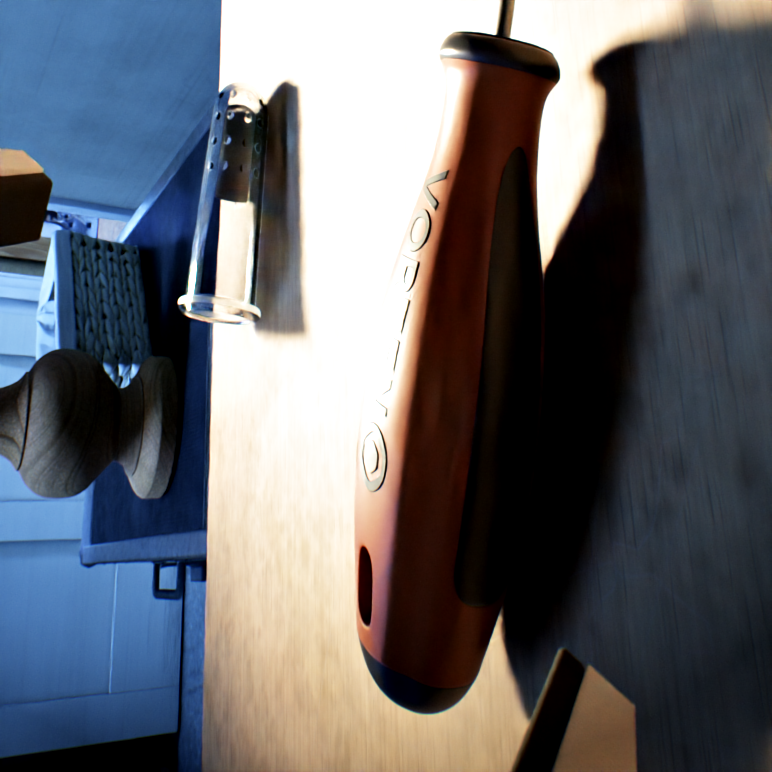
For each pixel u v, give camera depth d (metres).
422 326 0.108
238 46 0.264
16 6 1.157
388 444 0.109
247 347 0.225
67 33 1.222
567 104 0.122
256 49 0.248
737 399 0.092
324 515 0.174
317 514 0.177
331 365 0.180
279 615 0.187
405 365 0.108
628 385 0.106
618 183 0.111
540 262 0.113
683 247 0.101
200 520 0.923
